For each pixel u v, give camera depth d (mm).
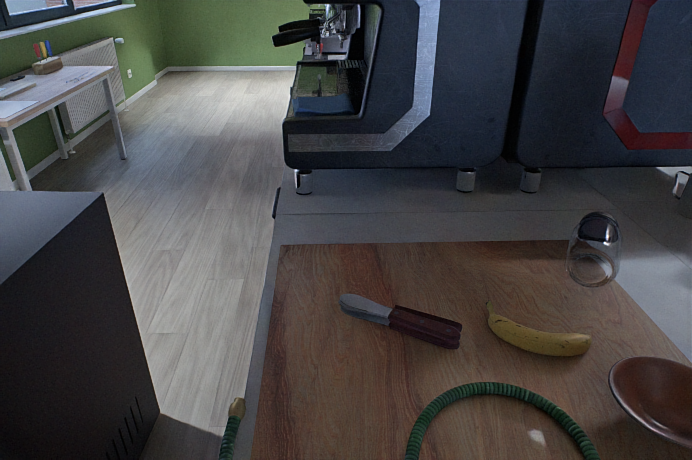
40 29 3753
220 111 5222
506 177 1348
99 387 1323
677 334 783
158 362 1964
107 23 4952
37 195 1304
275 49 7046
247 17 6826
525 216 1143
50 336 1106
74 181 3561
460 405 652
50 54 3527
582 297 862
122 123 4827
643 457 584
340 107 1219
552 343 714
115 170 3750
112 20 5071
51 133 3900
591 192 1263
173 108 5321
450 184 1305
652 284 904
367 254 986
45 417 1094
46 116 3834
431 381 689
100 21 4796
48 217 1194
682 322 809
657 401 643
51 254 1104
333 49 3075
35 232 1128
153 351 2019
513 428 620
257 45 7010
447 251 997
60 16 4329
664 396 645
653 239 1050
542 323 800
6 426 972
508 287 888
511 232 1075
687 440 556
